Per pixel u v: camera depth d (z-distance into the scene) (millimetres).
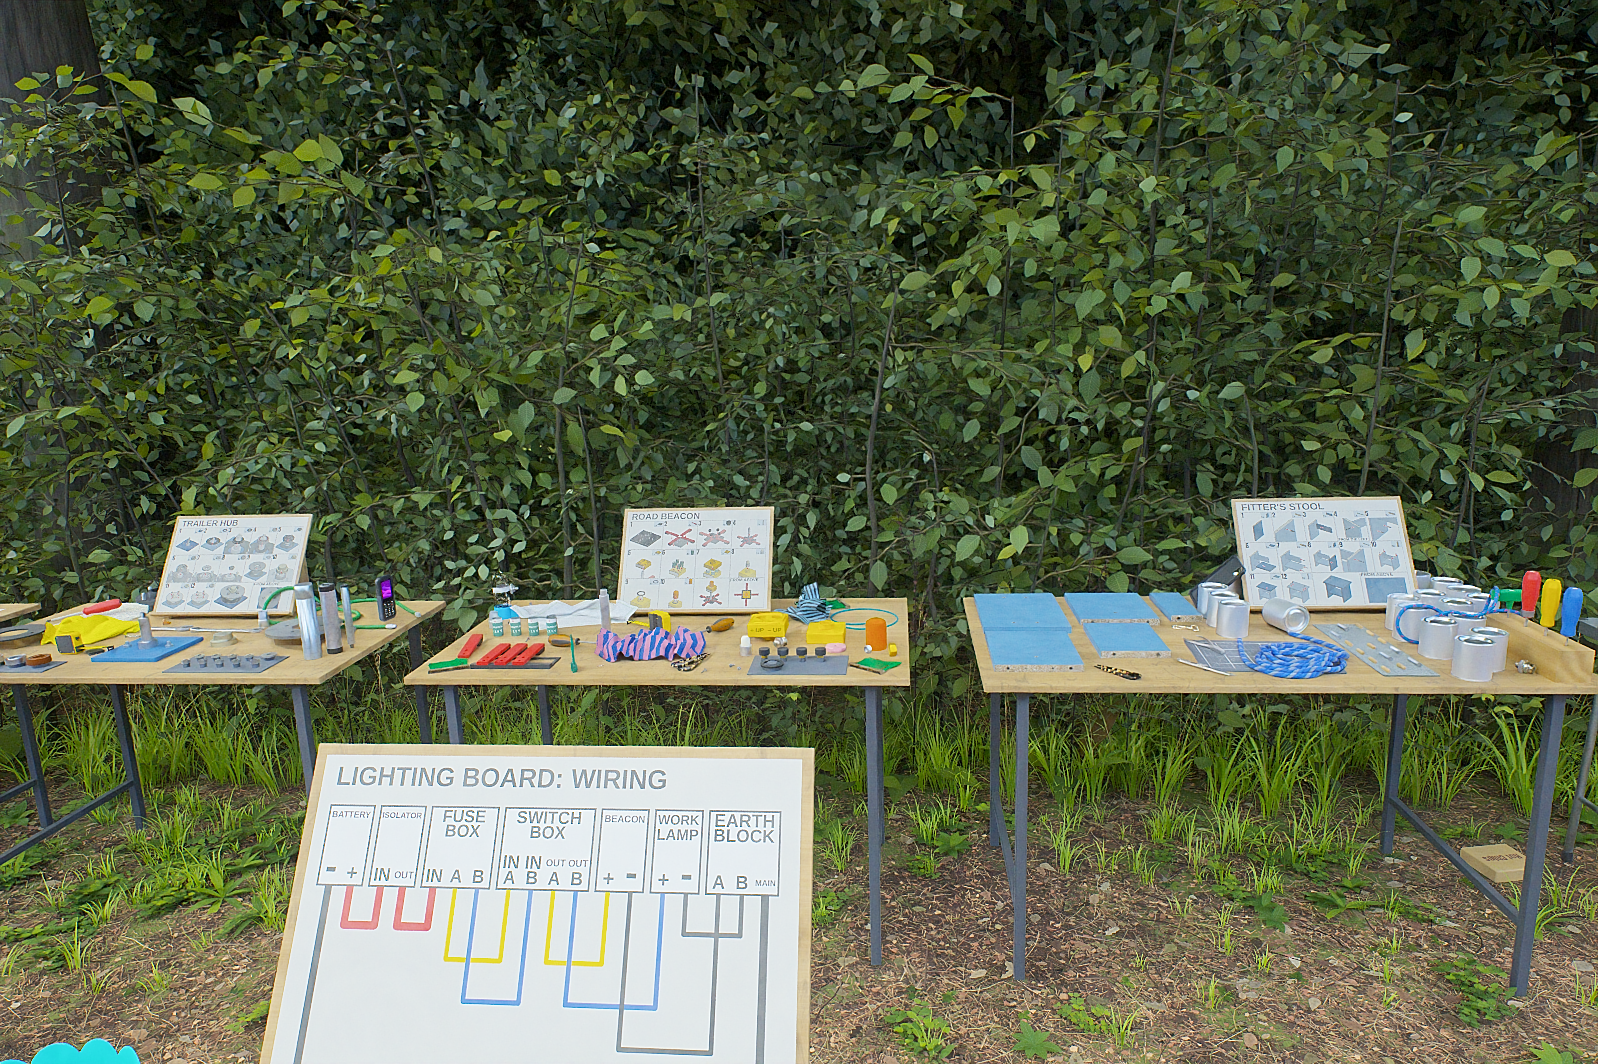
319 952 803
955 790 3240
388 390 3829
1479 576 3484
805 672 2256
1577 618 2041
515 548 3431
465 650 2473
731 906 783
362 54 6434
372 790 845
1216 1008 2214
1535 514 3283
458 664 2394
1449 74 6271
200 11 7156
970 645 3496
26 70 4146
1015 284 5195
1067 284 6203
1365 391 3361
